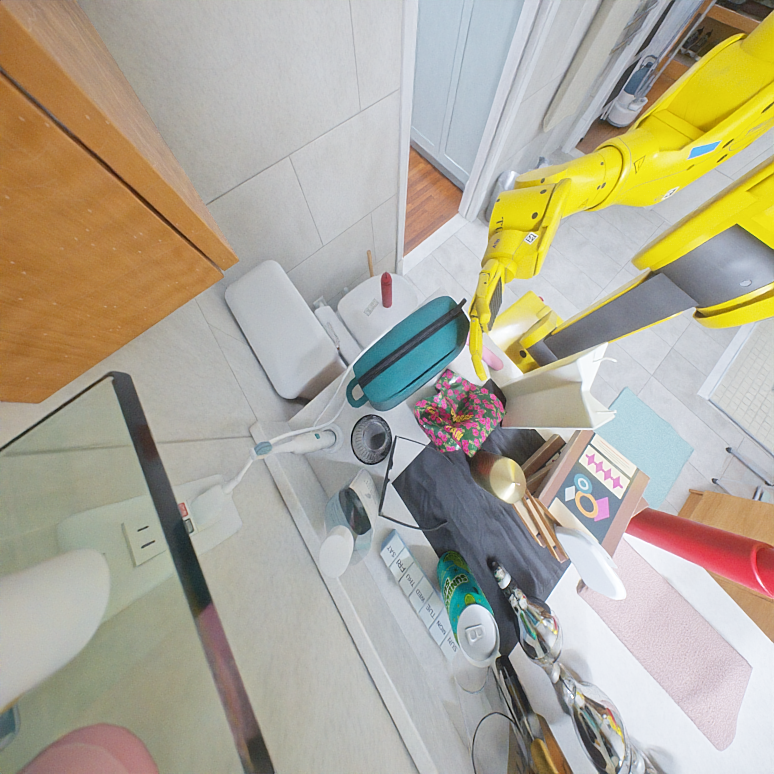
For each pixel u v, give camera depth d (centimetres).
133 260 12.8
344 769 17.4
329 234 84.7
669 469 115.7
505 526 37.4
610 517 29.3
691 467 116.6
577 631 33.4
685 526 28.0
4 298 10.5
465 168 159.7
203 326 41.2
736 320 36.6
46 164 8.9
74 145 9.0
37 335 12.2
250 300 57.9
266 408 43.5
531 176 31.8
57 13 13.0
